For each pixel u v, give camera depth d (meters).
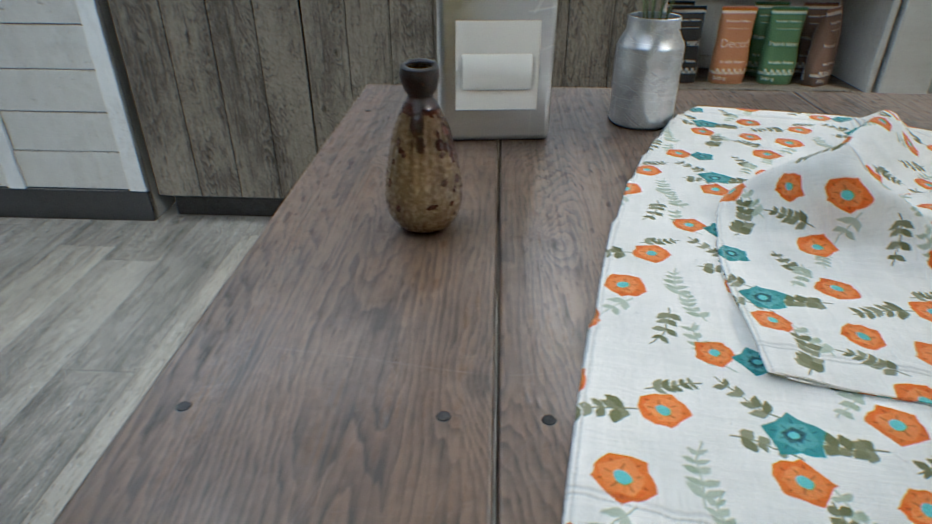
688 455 0.249
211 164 1.969
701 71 1.974
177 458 0.249
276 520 0.225
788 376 0.284
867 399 0.277
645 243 0.401
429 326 0.327
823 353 0.301
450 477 0.242
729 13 1.764
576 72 1.771
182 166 1.977
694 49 1.804
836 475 0.240
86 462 1.203
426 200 0.390
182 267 1.834
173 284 1.754
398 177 0.389
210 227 2.056
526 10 0.518
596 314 0.334
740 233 0.408
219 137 1.922
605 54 1.743
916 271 0.367
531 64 0.535
